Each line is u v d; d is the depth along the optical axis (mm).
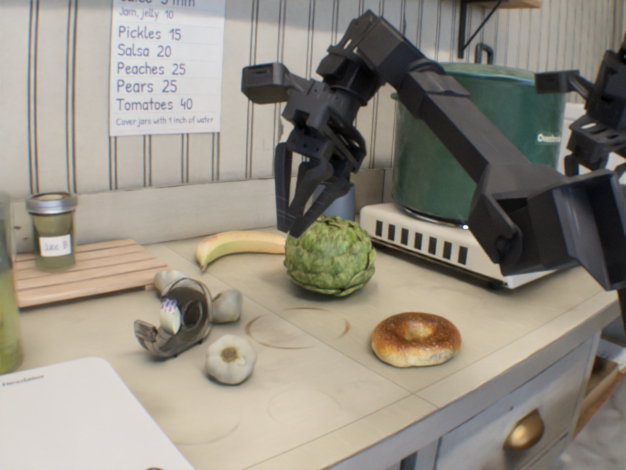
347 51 501
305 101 450
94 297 673
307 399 484
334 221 760
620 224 251
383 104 1234
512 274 305
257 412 458
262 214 1059
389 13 1184
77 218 820
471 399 512
